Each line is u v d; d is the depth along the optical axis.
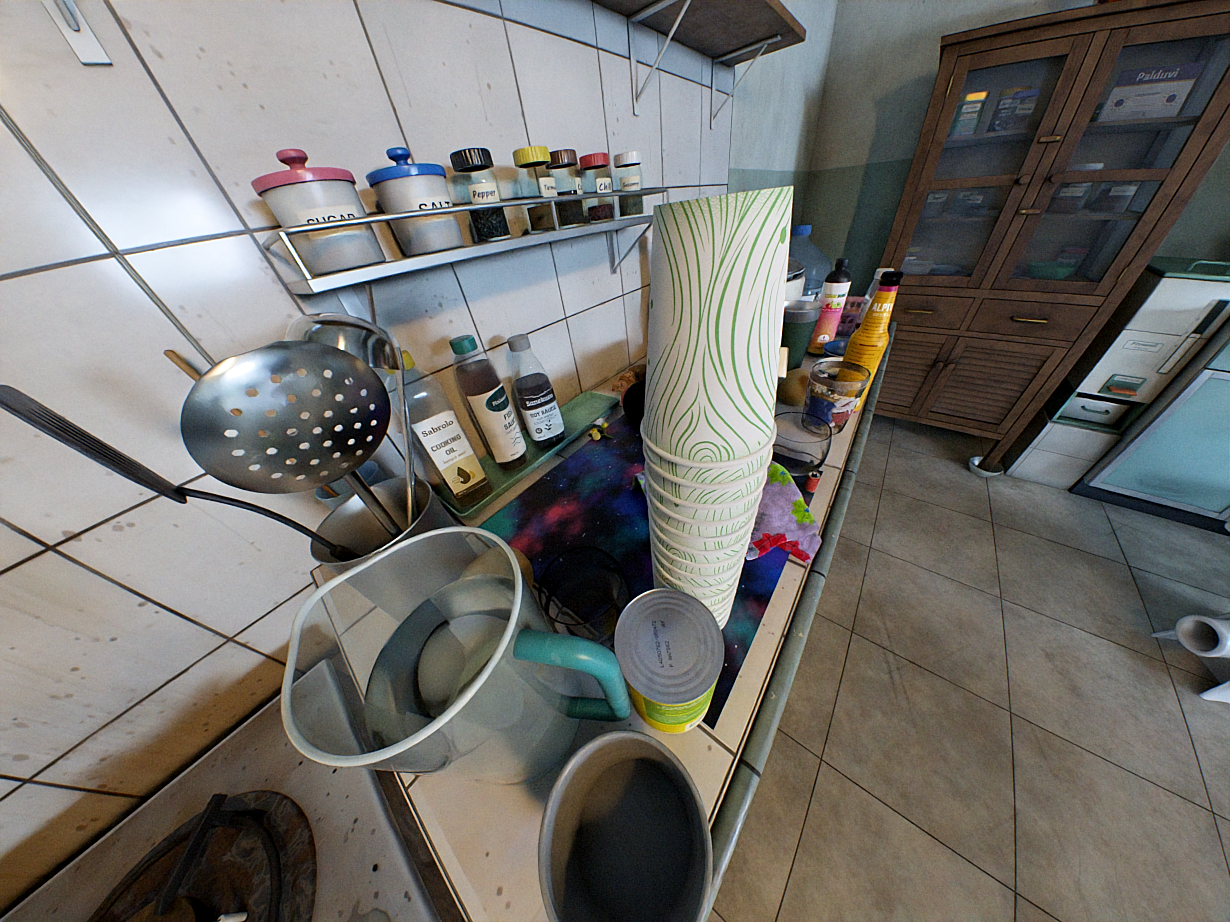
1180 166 0.710
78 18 0.184
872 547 1.209
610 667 0.144
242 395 0.138
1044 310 1.029
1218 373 0.831
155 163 0.237
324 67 0.290
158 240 0.252
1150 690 0.740
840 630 0.997
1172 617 0.853
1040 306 1.031
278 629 0.419
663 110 0.654
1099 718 0.724
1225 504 0.947
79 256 0.224
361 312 0.382
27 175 0.194
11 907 0.272
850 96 1.311
